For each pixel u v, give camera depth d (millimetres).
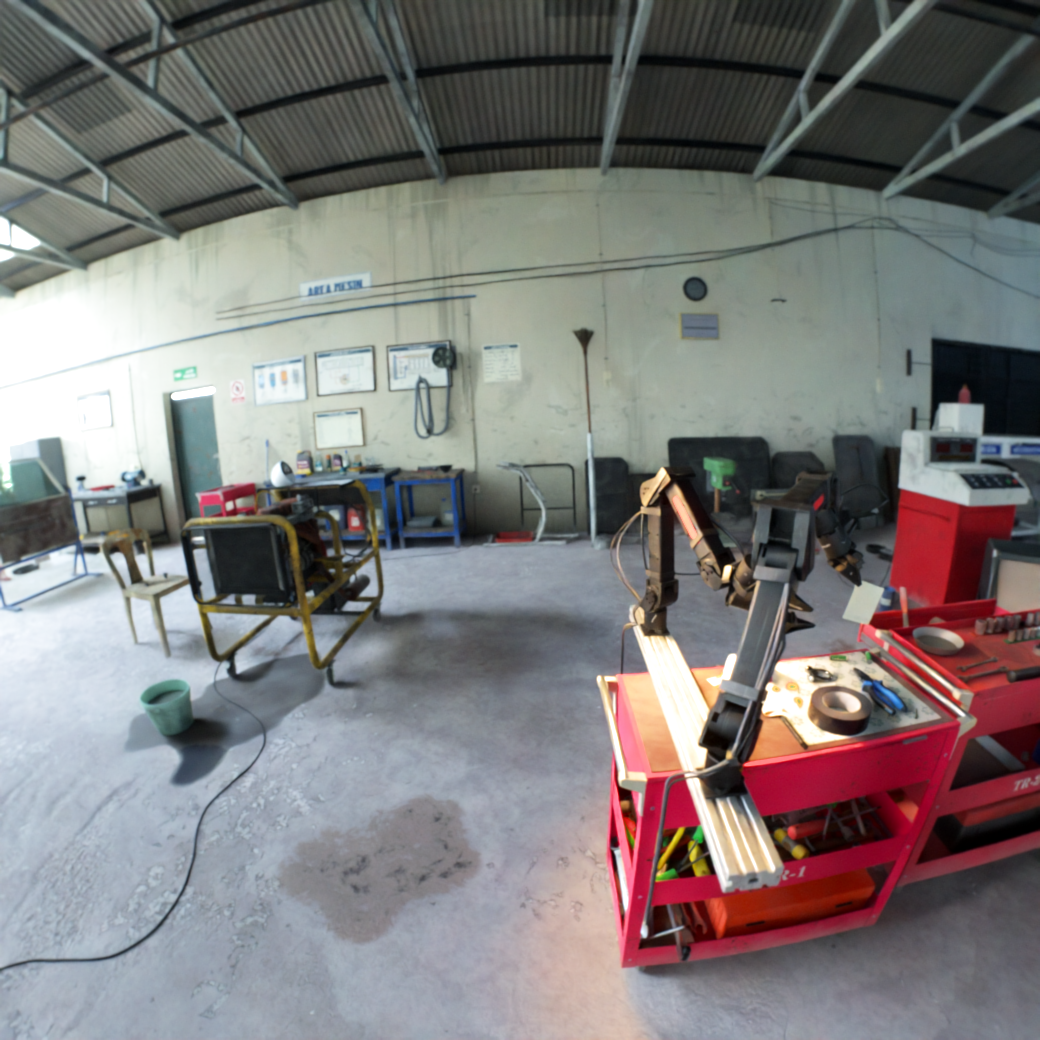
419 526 5279
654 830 786
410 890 1248
